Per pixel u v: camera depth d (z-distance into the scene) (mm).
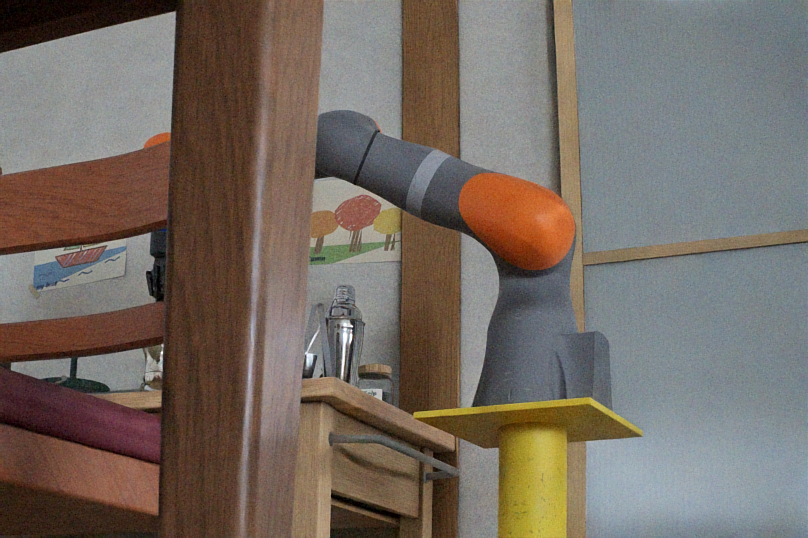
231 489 698
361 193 3481
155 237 2921
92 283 3810
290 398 740
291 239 754
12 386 1019
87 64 4026
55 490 1060
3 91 4161
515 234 2516
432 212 2655
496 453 3145
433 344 3274
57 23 856
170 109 3836
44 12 860
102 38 4025
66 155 3973
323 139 2682
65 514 1187
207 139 755
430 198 2644
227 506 697
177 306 739
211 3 776
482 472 3149
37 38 877
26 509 1168
